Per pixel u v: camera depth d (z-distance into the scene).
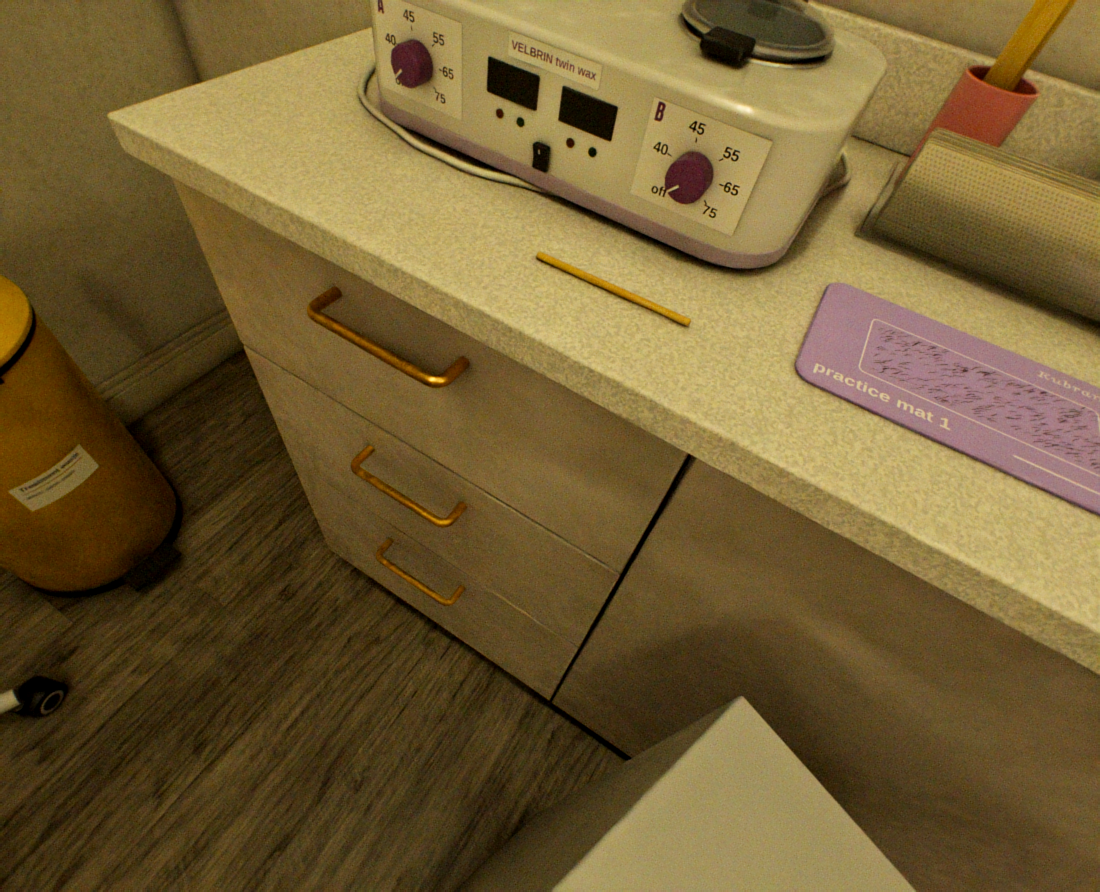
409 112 0.447
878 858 0.222
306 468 0.811
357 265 0.387
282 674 1.017
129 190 1.060
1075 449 0.334
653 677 0.646
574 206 0.432
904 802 0.527
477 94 0.405
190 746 0.935
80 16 0.877
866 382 0.346
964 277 0.441
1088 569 0.288
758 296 0.392
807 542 0.365
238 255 0.508
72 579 1.002
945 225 0.430
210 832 0.873
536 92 0.380
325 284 0.464
